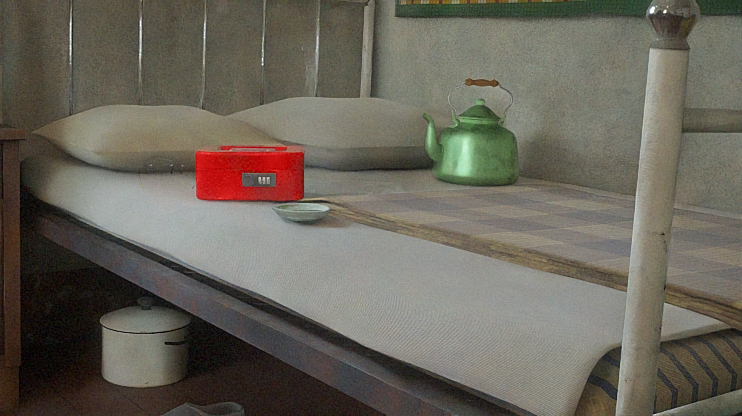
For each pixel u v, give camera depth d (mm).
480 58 2675
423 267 1267
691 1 776
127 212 1787
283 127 2324
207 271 1504
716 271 1234
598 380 944
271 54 2855
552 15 2425
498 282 1198
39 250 2525
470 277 1219
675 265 1256
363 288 1227
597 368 957
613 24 2301
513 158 2159
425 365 1073
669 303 1128
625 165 2295
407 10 2879
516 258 1315
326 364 1237
